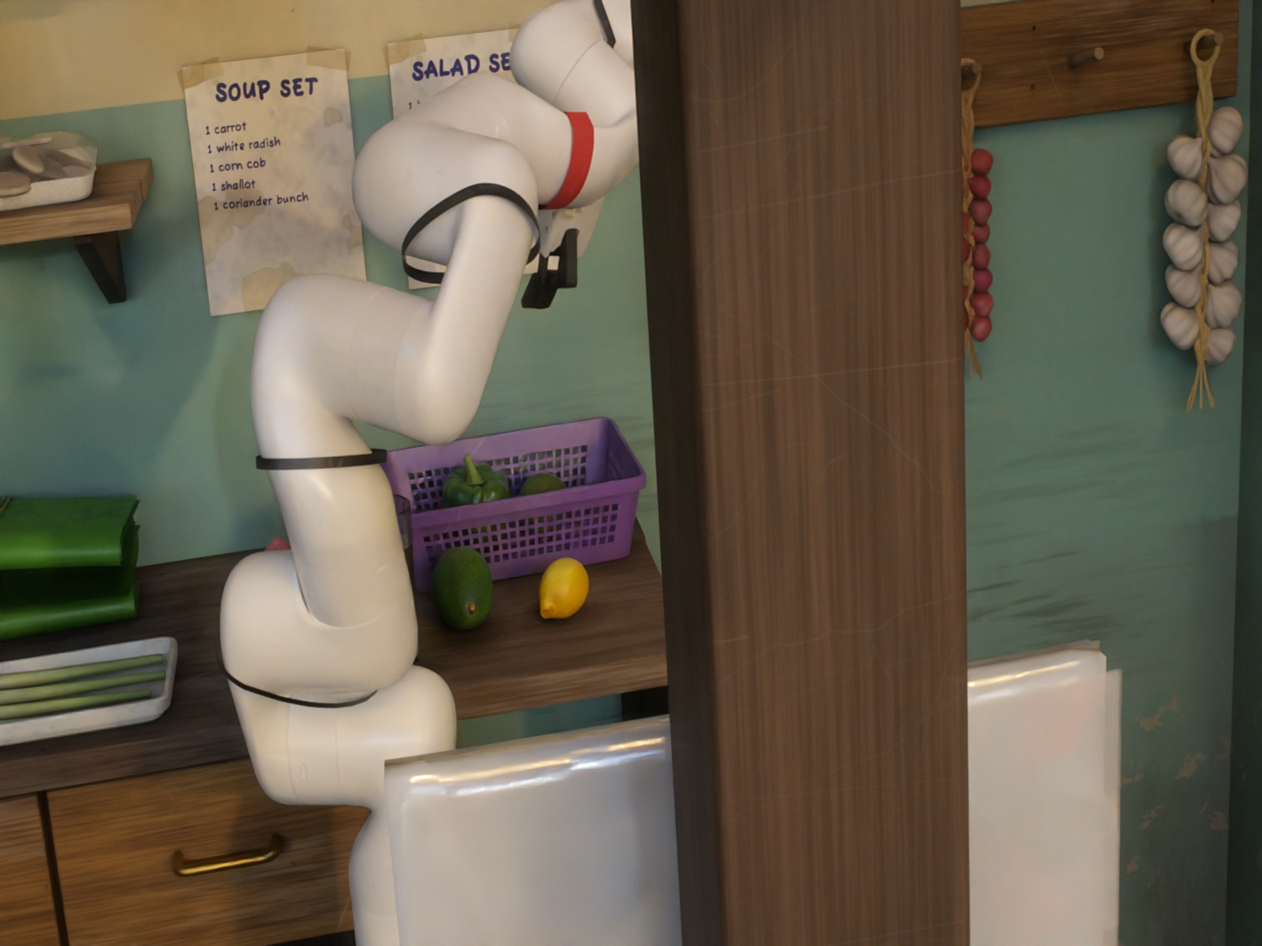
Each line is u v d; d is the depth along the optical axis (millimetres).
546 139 1469
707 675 390
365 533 1352
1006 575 2409
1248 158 2324
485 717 2330
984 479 2370
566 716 2349
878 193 368
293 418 1331
